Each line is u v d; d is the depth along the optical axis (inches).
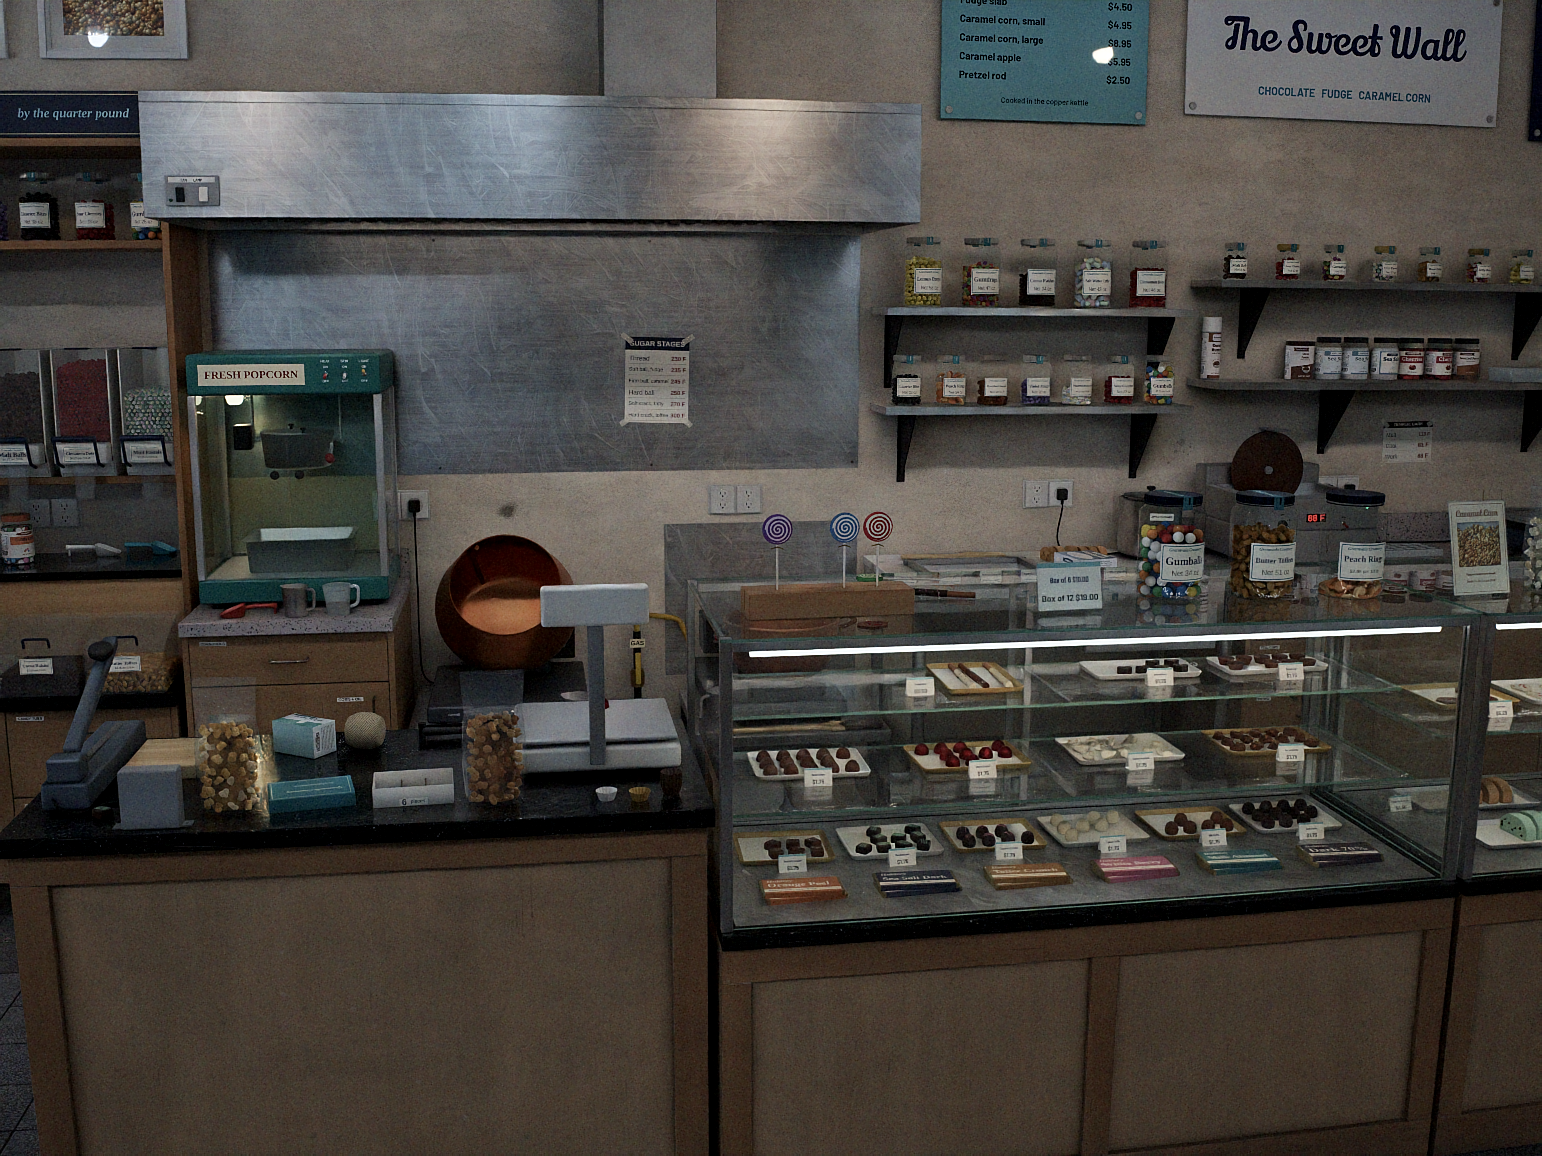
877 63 190.48
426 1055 106.49
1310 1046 116.77
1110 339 201.78
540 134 157.42
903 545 202.04
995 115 193.06
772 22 187.49
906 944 108.90
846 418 197.71
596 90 185.49
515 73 183.58
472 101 155.73
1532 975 119.15
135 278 180.46
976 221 196.06
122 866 99.90
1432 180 205.40
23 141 161.76
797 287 193.70
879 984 109.71
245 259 182.12
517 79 183.74
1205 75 196.62
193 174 152.48
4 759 163.68
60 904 100.41
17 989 148.73
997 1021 111.82
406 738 121.28
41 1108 101.85
